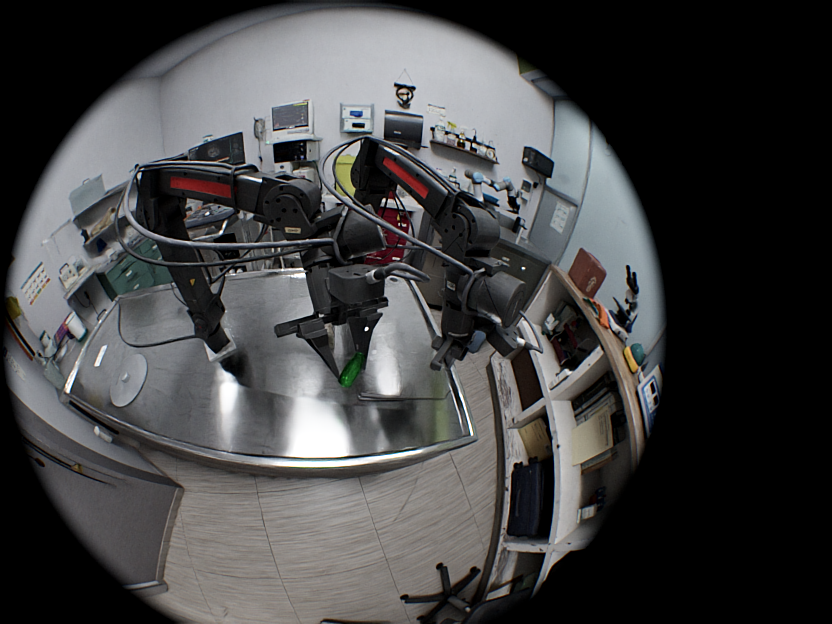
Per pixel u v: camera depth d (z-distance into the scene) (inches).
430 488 35.26
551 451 23.14
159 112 31.11
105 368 16.32
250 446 13.47
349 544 27.40
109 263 44.40
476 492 32.05
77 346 22.04
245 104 39.89
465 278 8.31
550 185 31.99
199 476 35.28
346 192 7.63
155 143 43.07
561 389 22.10
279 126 38.54
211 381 17.05
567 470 13.62
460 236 7.55
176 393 15.80
